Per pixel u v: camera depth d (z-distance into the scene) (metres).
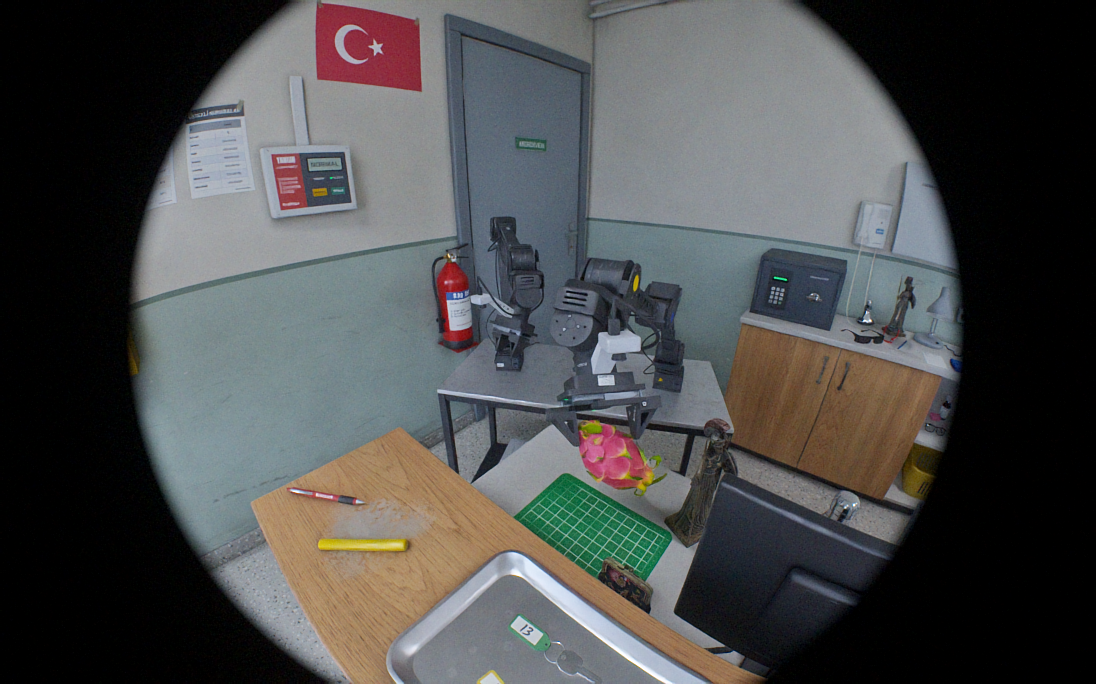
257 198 1.144
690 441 1.603
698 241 2.197
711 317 2.287
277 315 1.297
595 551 0.709
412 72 1.424
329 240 1.377
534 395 1.238
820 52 1.462
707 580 0.441
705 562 0.435
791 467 1.847
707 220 2.123
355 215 1.429
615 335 0.386
